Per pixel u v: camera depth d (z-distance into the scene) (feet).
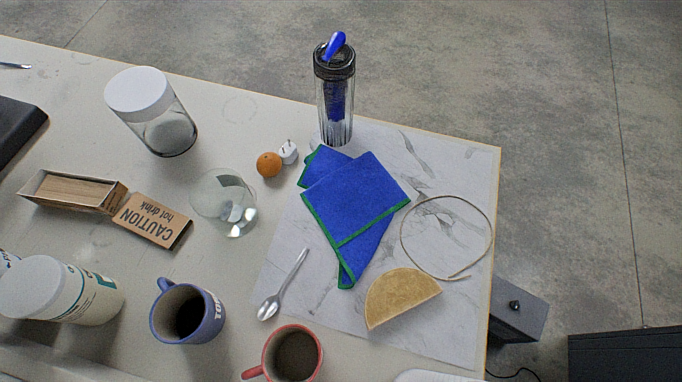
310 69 6.658
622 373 3.504
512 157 5.792
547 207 5.378
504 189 5.513
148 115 1.920
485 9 7.535
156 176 2.238
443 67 6.723
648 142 5.965
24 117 2.268
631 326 4.594
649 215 5.335
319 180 2.164
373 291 1.827
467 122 6.117
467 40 7.080
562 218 5.296
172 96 2.017
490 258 2.015
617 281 4.865
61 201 1.983
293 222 2.098
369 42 7.019
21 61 2.690
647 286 4.838
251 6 7.489
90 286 1.631
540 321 3.816
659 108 6.316
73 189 2.105
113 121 2.436
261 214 2.125
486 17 7.414
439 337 1.813
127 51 6.822
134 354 1.764
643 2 7.711
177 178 2.233
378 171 2.179
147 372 1.728
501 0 7.683
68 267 1.542
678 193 5.517
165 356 1.762
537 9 7.556
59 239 2.037
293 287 1.922
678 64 6.837
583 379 4.034
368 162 2.220
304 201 2.135
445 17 7.399
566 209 5.366
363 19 7.338
